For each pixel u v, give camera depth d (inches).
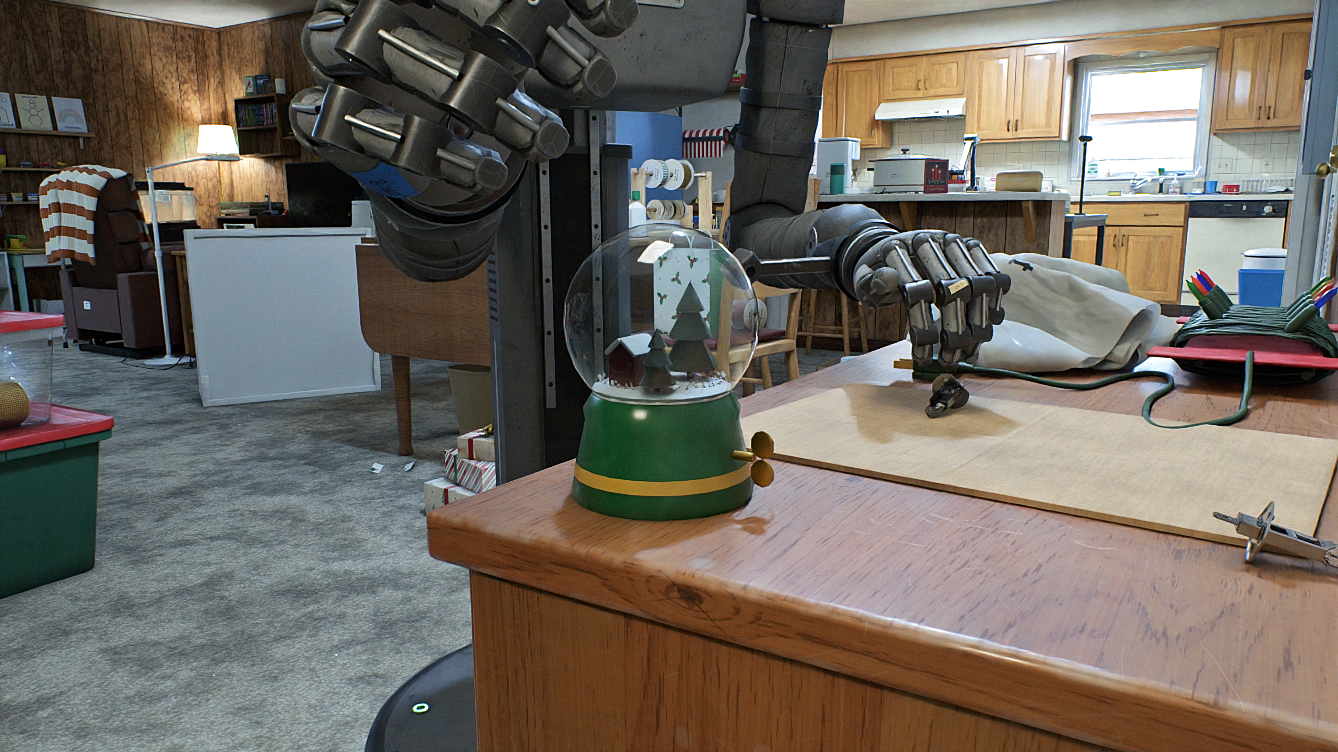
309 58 10.00
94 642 73.38
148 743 59.44
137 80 306.25
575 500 16.90
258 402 164.18
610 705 15.34
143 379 186.92
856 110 331.55
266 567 88.55
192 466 123.44
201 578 86.00
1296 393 26.02
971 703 11.44
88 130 295.22
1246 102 268.80
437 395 169.42
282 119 306.56
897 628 11.86
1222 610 12.17
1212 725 9.98
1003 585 13.01
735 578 13.31
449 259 20.48
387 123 8.98
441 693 45.14
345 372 171.85
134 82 305.52
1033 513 16.04
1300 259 167.73
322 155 10.59
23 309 272.17
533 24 8.17
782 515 16.01
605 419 16.06
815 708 13.21
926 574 13.42
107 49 297.66
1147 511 15.67
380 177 11.43
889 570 13.57
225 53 327.04
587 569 14.51
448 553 16.21
